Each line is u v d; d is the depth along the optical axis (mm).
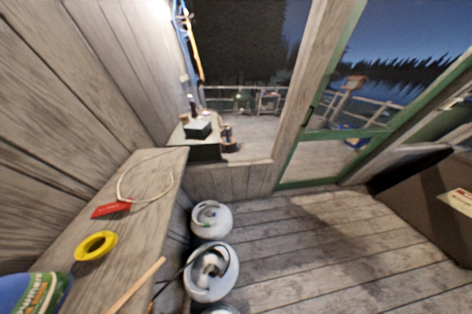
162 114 869
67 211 293
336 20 420
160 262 237
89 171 352
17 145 235
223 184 1098
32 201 243
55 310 184
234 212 1295
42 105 275
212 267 662
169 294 655
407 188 1177
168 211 322
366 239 1118
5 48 236
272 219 1245
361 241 1104
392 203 1300
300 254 1015
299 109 655
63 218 284
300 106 643
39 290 174
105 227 287
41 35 290
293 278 898
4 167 217
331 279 899
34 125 259
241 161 960
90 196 346
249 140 2589
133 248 256
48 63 295
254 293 833
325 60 504
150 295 211
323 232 1157
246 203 1385
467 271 954
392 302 816
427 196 1065
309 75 537
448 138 1277
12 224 217
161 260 240
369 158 1232
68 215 293
